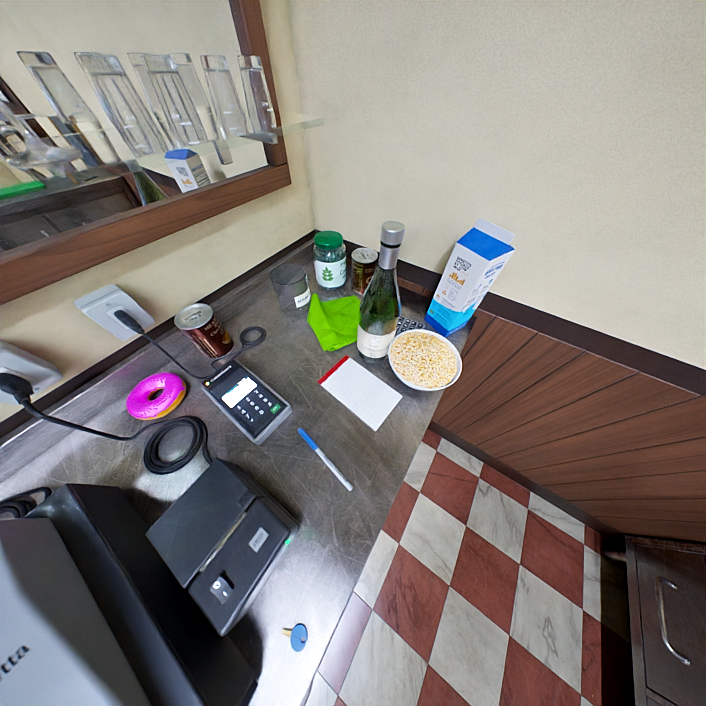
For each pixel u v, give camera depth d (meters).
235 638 0.281
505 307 0.578
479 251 0.410
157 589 0.265
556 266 0.460
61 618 0.205
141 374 0.485
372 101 0.447
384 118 0.454
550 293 0.499
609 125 0.317
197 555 0.264
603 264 0.418
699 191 0.312
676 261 0.367
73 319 0.375
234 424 0.441
